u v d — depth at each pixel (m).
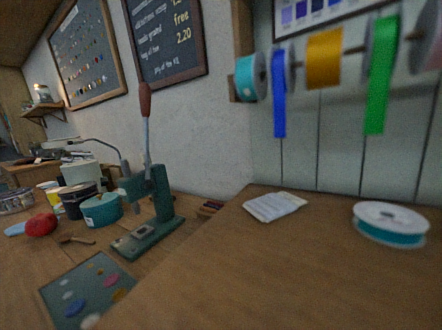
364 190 0.424
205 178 0.737
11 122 1.768
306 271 0.251
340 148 0.427
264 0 0.428
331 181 0.459
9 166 1.362
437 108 0.324
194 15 0.536
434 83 0.317
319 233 0.324
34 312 0.337
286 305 0.210
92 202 0.625
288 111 0.469
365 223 0.305
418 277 0.225
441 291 0.206
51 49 1.203
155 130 0.836
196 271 0.272
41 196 1.016
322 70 0.277
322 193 0.472
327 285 0.228
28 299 0.366
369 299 0.206
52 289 0.378
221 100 0.588
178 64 0.635
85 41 0.942
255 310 0.209
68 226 0.644
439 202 0.357
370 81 0.252
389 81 0.242
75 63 1.078
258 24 0.450
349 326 0.183
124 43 0.783
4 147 2.088
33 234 0.576
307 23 0.389
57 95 1.434
